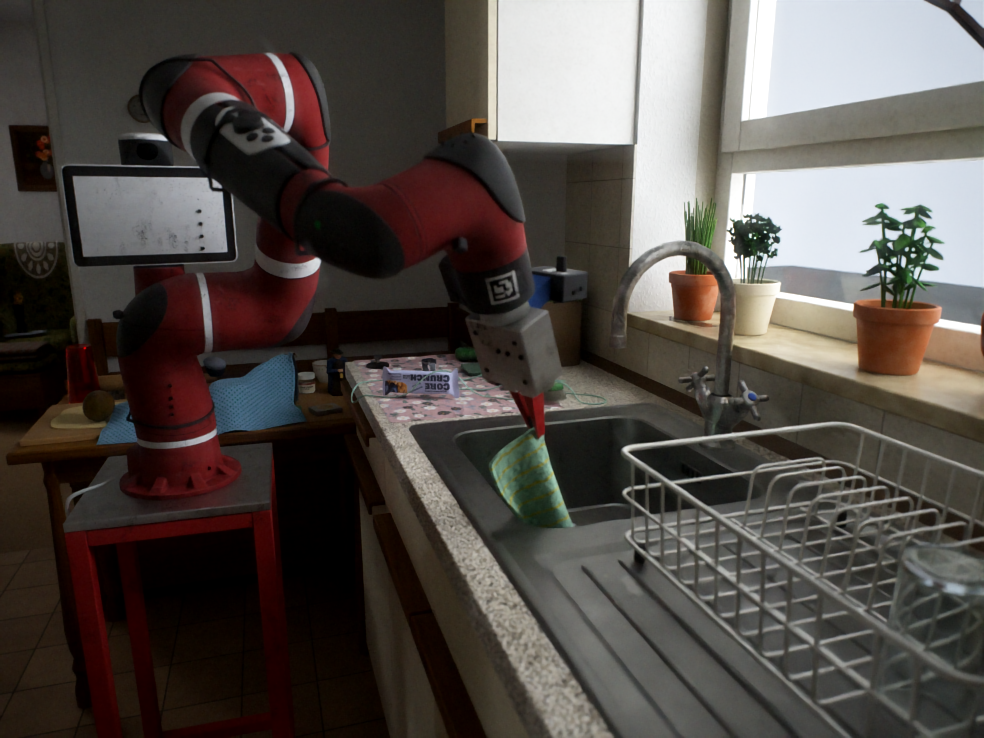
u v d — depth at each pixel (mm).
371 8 2545
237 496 1211
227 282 1146
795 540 823
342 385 1709
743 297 1258
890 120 1085
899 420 897
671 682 580
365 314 2756
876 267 988
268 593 1228
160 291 1104
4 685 1914
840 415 991
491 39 1348
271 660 1259
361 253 626
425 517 907
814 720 536
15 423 4223
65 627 1770
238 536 2341
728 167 1503
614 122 1461
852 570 709
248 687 1911
